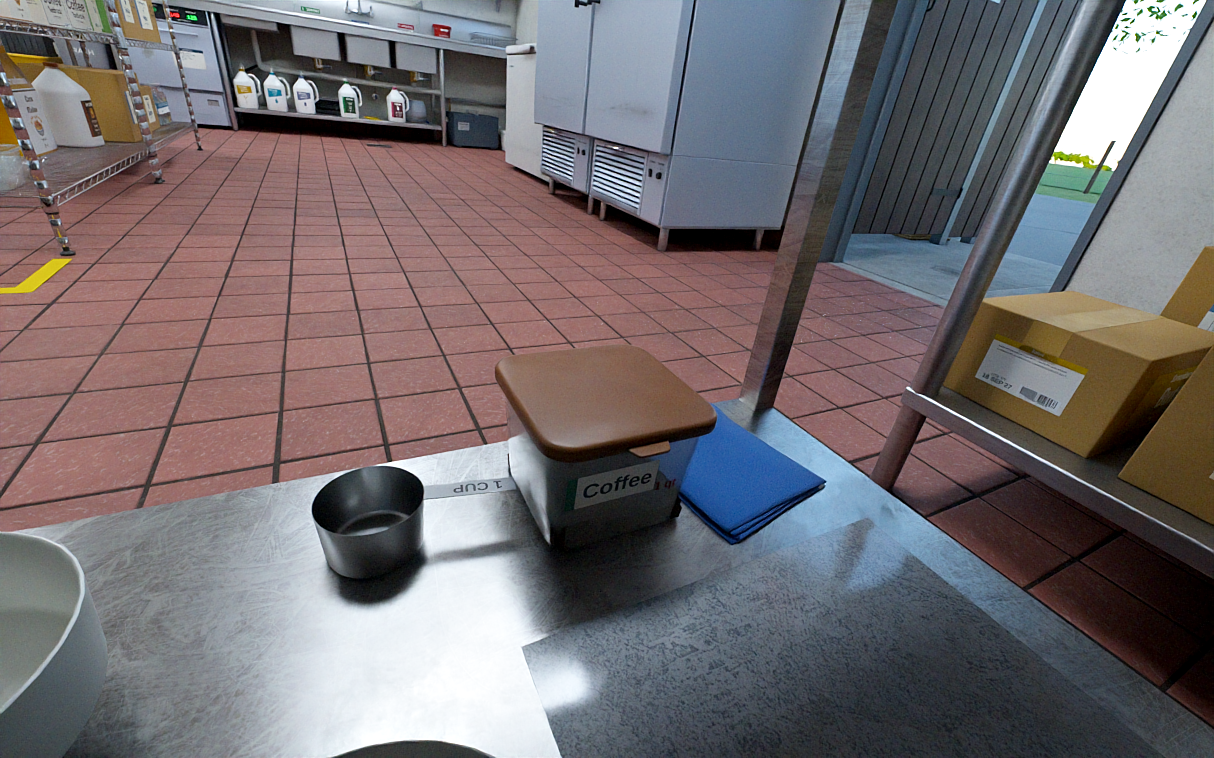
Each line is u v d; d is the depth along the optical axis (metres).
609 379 0.476
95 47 3.777
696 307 1.683
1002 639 0.419
